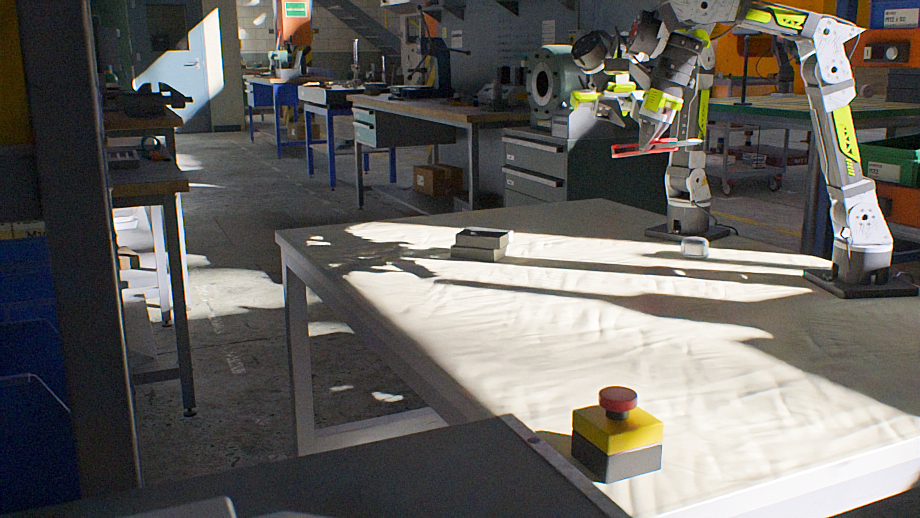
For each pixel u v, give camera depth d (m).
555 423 0.949
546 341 1.214
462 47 5.823
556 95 3.694
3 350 0.744
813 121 1.421
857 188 1.396
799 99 4.174
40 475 0.640
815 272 1.509
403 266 1.642
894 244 4.681
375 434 2.158
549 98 3.748
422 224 2.033
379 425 2.157
